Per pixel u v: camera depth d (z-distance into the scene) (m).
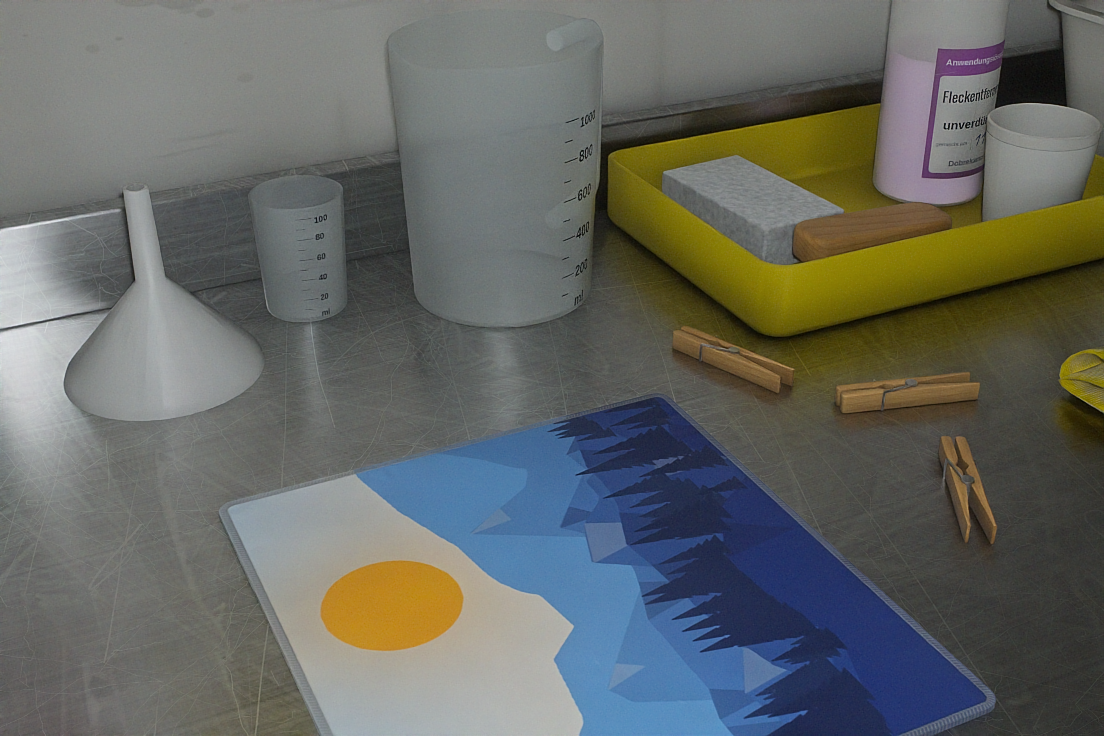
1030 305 0.792
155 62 0.772
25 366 0.740
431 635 0.541
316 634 0.542
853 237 0.786
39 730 0.501
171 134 0.794
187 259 0.806
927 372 0.725
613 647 0.534
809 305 0.752
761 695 0.510
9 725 0.504
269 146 0.823
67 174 0.778
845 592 0.562
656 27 0.902
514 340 0.761
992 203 0.846
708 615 0.550
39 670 0.529
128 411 0.689
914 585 0.570
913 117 0.884
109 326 0.706
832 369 0.729
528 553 0.587
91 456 0.661
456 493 0.626
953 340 0.756
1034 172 0.816
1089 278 0.822
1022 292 0.807
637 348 0.751
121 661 0.533
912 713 0.501
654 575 0.573
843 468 0.646
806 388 0.712
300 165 0.837
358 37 0.817
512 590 0.565
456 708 0.505
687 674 0.520
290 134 0.825
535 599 0.560
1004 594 0.564
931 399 0.695
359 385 0.719
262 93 0.807
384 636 0.541
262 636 0.545
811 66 0.970
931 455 0.655
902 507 0.618
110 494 0.633
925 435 0.671
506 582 0.570
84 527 0.611
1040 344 0.751
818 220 0.806
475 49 0.853
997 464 0.648
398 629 0.544
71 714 0.508
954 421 0.682
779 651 0.531
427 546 0.592
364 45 0.821
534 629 0.543
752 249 0.827
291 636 0.541
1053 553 0.588
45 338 0.768
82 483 0.641
